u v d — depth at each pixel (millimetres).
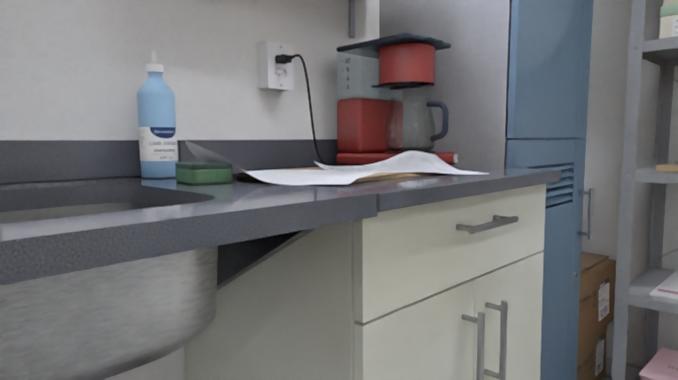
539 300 1046
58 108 823
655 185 1741
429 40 1061
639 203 1783
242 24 1067
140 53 913
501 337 851
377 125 1189
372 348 648
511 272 939
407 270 694
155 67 841
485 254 859
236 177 862
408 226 689
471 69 1192
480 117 1184
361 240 621
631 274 1820
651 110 1734
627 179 1434
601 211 1876
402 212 676
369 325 641
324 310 682
